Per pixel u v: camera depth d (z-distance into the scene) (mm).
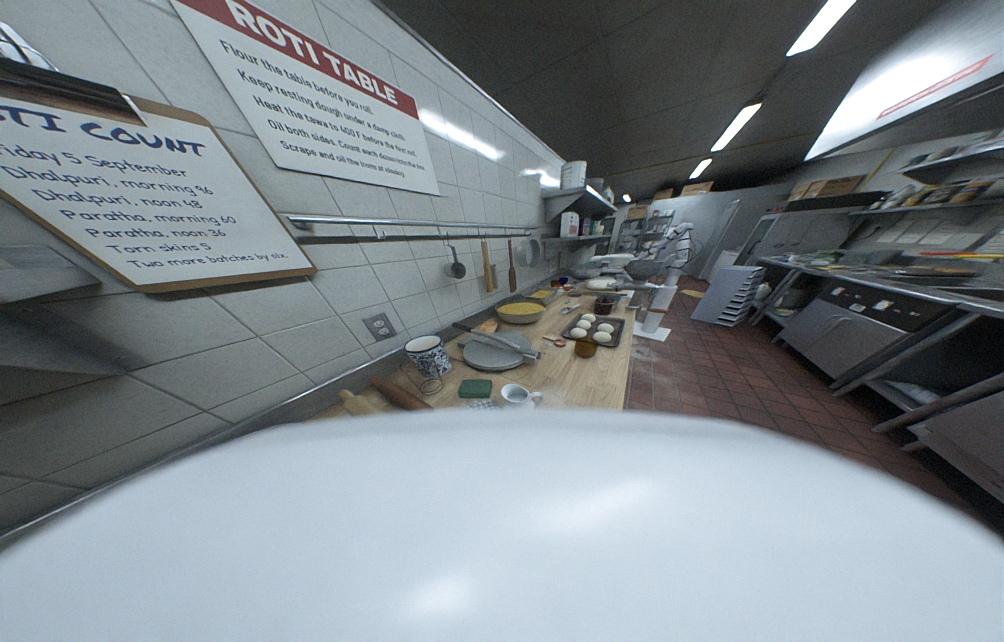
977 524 749
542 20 995
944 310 972
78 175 245
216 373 388
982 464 768
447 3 899
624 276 1783
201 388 378
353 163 467
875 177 2292
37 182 230
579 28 1045
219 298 367
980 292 1072
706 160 3080
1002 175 1235
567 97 1553
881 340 1159
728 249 4033
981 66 767
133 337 311
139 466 346
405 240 625
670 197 4832
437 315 819
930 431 915
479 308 1048
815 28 1060
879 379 1192
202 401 383
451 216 743
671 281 1926
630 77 1396
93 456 311
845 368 1286
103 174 256
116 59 254
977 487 850
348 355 578
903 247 1846
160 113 275
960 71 823
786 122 2161
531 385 588
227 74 313
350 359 585
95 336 286
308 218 399
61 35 229
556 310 1186
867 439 1061
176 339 342
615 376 603
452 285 843
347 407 480
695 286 4106
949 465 929
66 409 285
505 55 1168
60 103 228
